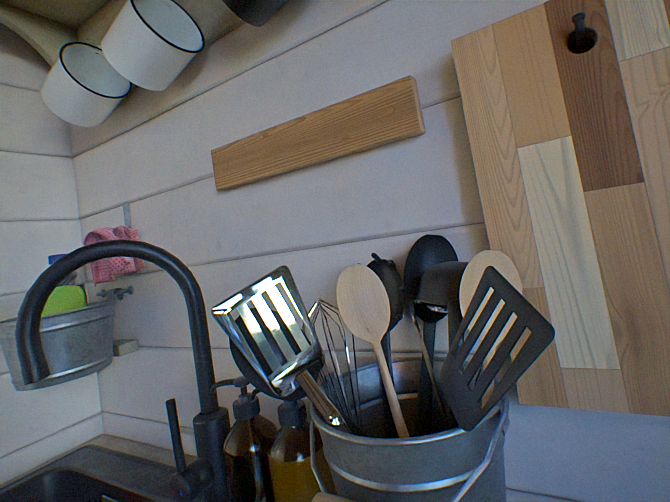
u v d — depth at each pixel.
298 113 0.522
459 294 0.315
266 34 0.548
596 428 0.354
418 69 0.434
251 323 0.326
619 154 0.318
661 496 0.331
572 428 0.364
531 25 0.349
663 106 0.302
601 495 0.354
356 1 0.472
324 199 0.502
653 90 0.305
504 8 0.386
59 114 0.655
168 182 0.672
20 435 0.689
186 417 0.663
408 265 0.413
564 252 0.340
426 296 0.351
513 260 0.362
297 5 0.518
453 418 0.311
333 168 0.494
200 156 0.628
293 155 0.502
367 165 0.469
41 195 0.782
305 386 0.323
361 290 0.381
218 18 0.579
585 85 0.329
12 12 0.702
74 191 0.836
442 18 0.418
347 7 0.478
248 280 0.578
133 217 0.730
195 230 0.637
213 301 0.620
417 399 0.392
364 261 0.474
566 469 0.368
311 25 0.507
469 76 0.378
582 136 0.331
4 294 0.706
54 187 0.804
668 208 0.302
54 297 0.618
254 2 0.458
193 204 0.639
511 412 0.391
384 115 0.434
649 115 0.307
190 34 0.606
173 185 0.666
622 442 0.344
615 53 0.317
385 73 0.455
